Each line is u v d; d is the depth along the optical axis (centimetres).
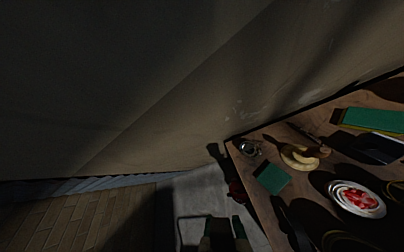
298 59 17.4
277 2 10.6
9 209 65.1
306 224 22.6
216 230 11.6
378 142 19.2
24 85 12.1
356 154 21.0
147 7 9.0
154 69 13.7
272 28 12.5
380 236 17.7
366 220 18.9
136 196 128.5
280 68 18.2
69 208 83.6
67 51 10.3
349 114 24.1
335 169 23.3
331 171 23.5
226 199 93.4
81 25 9.1
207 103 22.2
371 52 19.6
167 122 25.3
